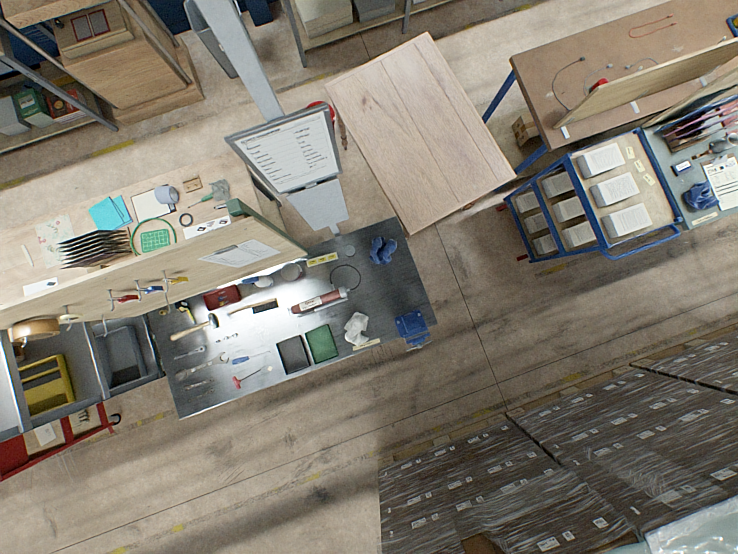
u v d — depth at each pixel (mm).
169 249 795
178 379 1583
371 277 1629
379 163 1794
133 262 792
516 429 2121
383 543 1558
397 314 1611
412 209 1769
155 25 2325
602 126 1724
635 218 1574
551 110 1733
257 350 1596
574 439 1822
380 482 2082
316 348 1593
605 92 1450
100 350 1578
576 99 1739
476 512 1563
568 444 1808
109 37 1996
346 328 1604
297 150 698
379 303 1617
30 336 964
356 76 1844
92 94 2453
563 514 1381
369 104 1827
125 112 2516
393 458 2338
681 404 1787
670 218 1635
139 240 1649
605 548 1181
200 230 1653
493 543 1365
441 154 1799
